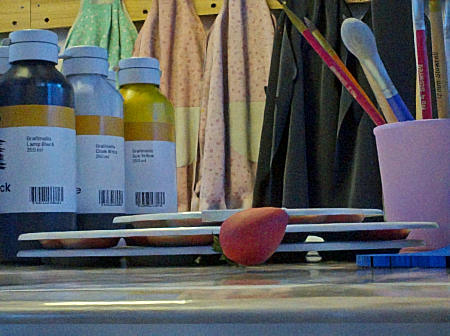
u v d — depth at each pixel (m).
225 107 2.496
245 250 0.319
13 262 0.554
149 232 0.409
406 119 0.590
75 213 0.578
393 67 2.371
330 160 2.417
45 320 0.181
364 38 0.573
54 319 0.180
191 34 2.541
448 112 0.581
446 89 0.573
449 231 0.579
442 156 0.581
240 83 2.475
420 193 0.584
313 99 2.455
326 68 2.438
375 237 0.468
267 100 2.457
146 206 0.653
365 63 0.582
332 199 2.411
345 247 0.410
